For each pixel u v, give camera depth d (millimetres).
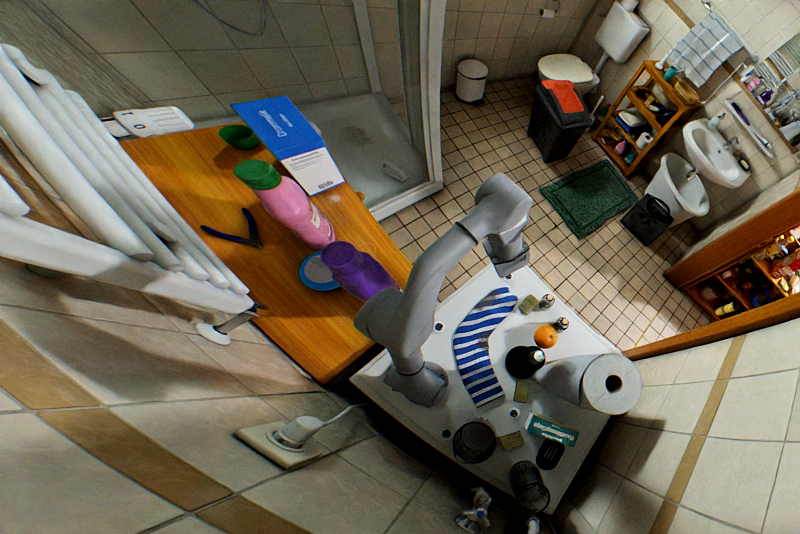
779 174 2106
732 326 746
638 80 1906
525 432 500
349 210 338
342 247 226
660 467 484
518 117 1533
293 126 197
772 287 2236
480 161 1242
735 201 2363
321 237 263
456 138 1132
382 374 303
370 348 317
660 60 1707
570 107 1412
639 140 1955
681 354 874
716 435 481
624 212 2060
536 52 1543
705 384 651
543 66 1363
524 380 560
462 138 1165
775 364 554
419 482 254
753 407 489
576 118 1457
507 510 399
